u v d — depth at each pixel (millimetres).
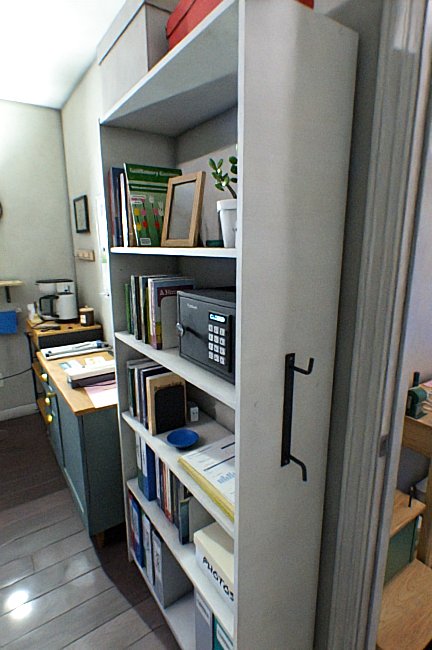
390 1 670
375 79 727
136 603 1424
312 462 915
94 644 1279
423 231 743
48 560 1622
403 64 668
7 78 2235
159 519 1305
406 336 784
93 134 2199
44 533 1774
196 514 1198
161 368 1296
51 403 2126
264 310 722
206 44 727
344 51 715
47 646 1274
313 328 819
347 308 853
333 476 958
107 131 1224
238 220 659
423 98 675
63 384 1743
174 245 1071
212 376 903
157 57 890
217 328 845
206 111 1094
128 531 1576
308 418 871
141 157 1305
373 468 844
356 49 732
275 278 723
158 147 1334
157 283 1086
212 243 997
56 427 2026
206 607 1057
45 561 1617
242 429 749
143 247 1124
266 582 898
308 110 690
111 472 1614
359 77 754
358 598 931
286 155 680
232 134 1082
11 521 1852
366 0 721
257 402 759
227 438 1191
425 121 693
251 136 628
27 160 2693
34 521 1851
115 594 1461
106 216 1274
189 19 768
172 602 1340
